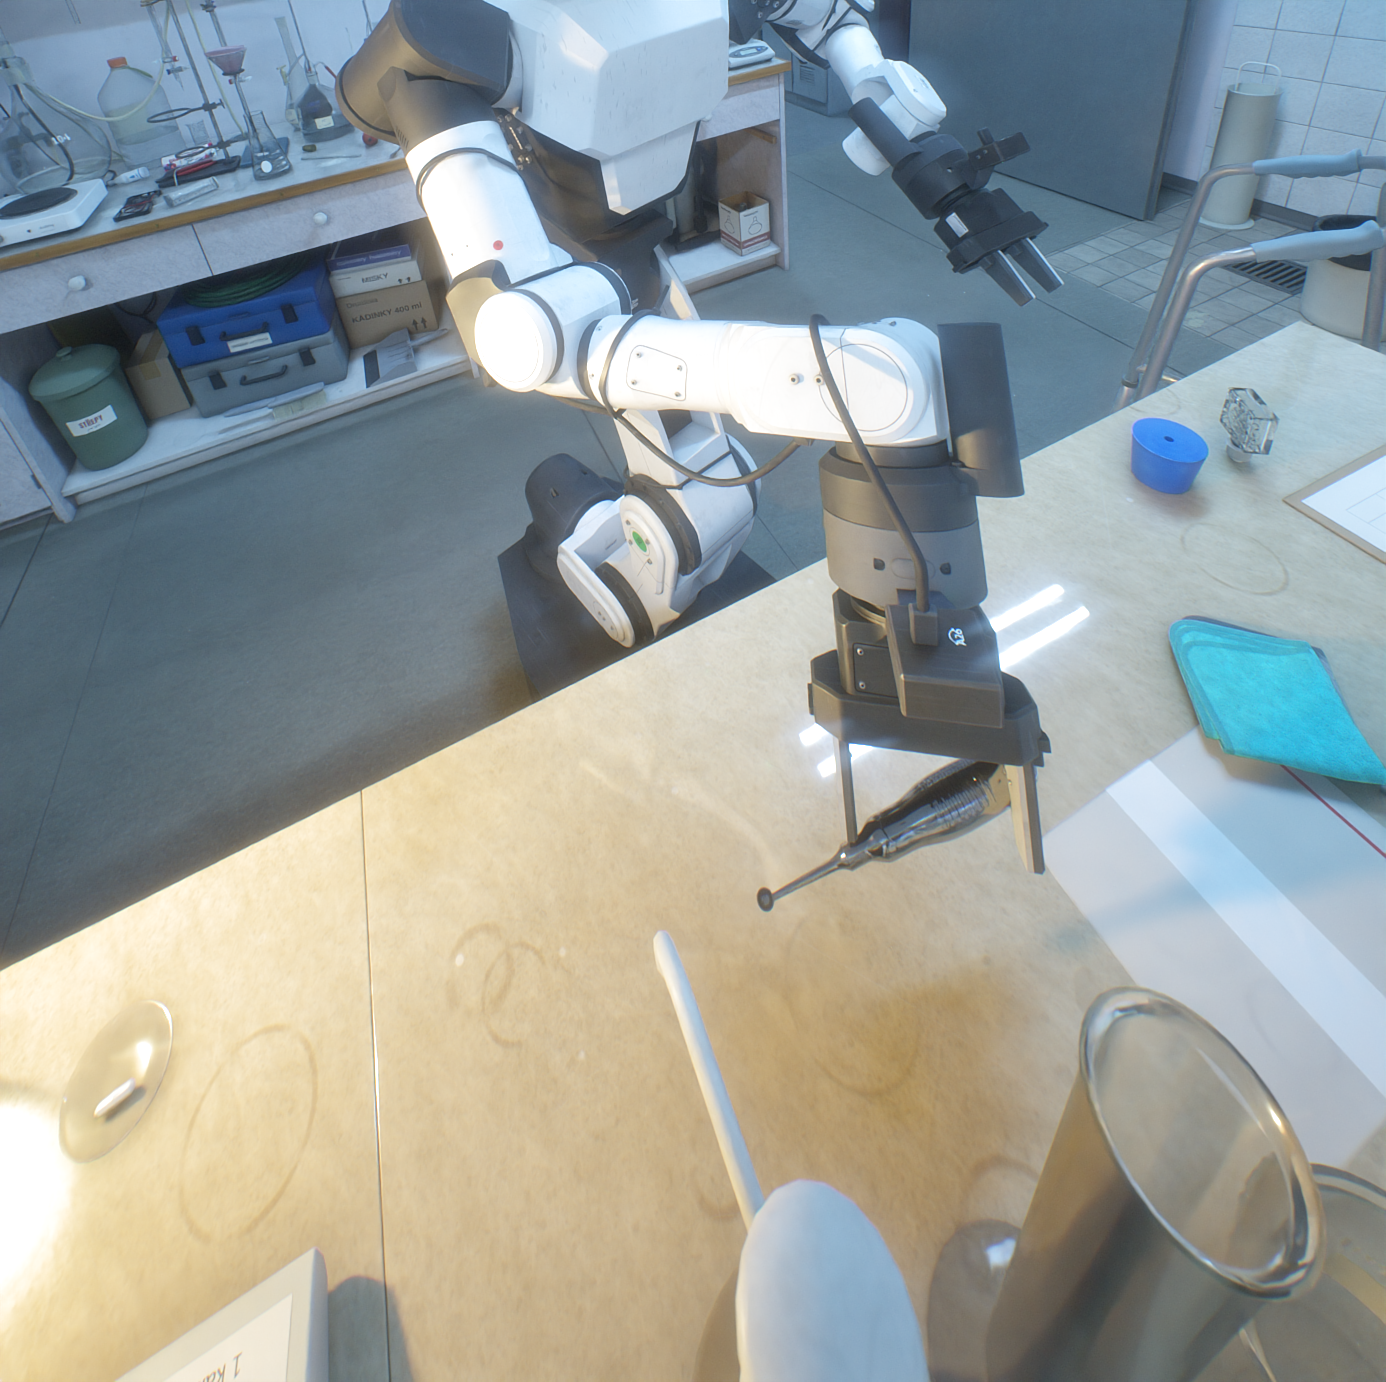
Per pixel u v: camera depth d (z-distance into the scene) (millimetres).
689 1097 371
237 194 1797
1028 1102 354
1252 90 2327
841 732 385
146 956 453
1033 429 1731
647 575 939
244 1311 316
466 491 1800
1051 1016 379
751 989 403
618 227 843
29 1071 413
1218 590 570
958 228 779
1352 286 1816
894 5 3336
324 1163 367
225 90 2352
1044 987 389
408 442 1998
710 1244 330
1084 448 715
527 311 507
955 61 3086
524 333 509
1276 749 457
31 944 1082
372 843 492
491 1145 365
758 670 562
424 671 1387
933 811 388
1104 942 401
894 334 398
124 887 1132
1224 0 2393
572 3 635
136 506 1914
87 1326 333
